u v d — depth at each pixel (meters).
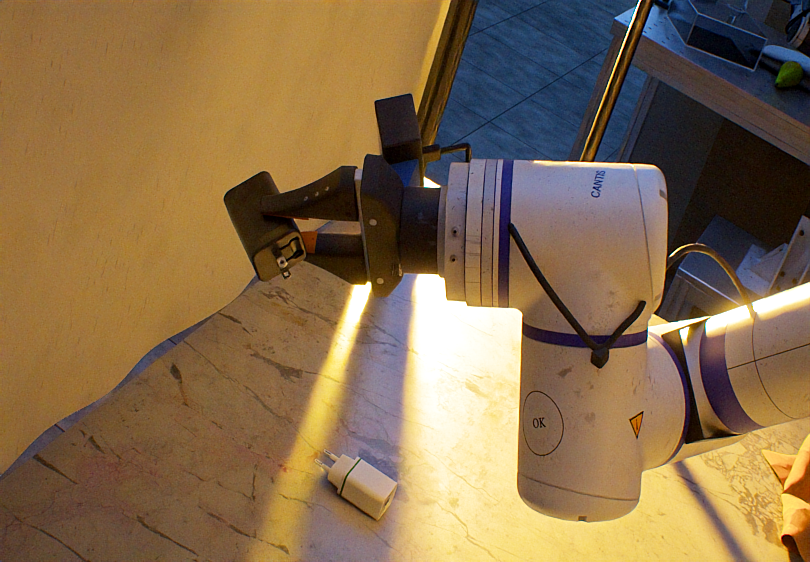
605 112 1.575
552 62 5.202
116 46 0.916
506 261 0.901
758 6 3.586
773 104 2.894
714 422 0.976
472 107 4.462
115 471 1.065
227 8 1.063
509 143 4.315
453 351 1.417
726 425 0.973
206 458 1.120
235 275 1.315
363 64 1.444
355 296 1.436
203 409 1.174
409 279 1.513
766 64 3.131
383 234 0.931
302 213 0.939
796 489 1.416
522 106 4.654
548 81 4.989
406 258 0.934
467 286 0.917
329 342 1.341
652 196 0.892
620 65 1.549
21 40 0.799
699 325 0.996
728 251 2.910
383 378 1.323
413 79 1.651
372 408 1.272
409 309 1.456
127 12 0.912
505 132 4.383
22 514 0.988
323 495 1.137
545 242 0.894
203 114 1.106
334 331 1.361
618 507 0.920
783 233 3.722
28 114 0.838
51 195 0.905
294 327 1.340
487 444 1.294
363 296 1.442
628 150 3.757
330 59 1.342
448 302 1.502
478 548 1.155
